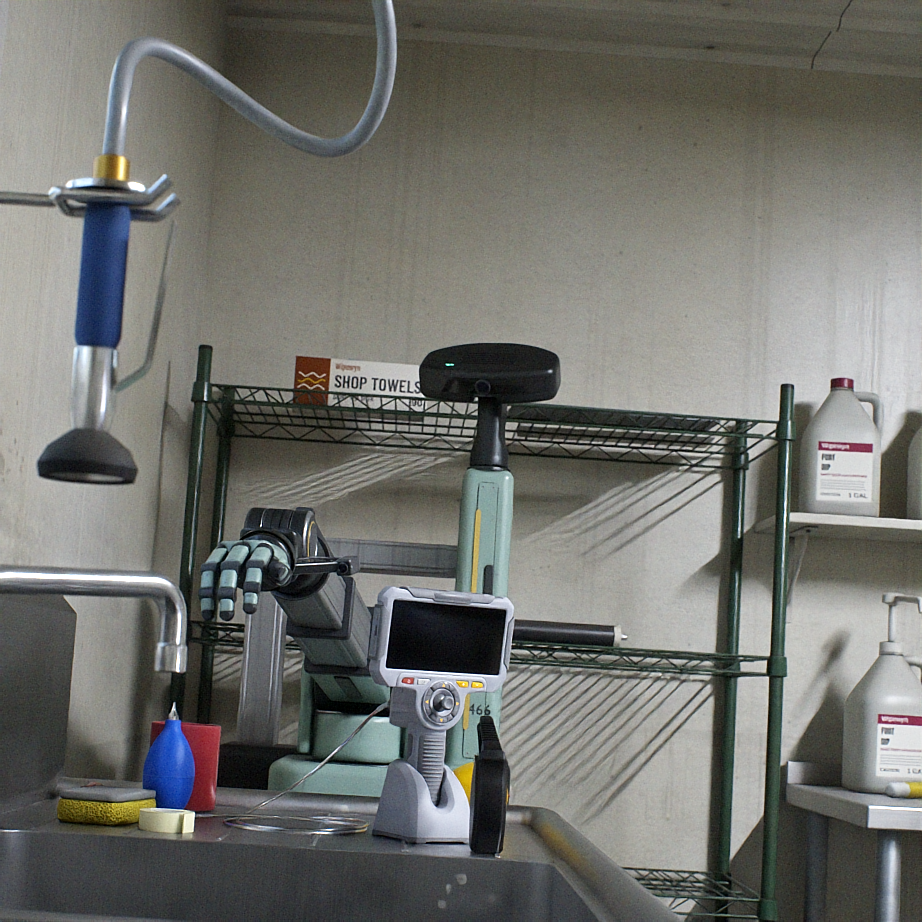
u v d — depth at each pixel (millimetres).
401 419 3256
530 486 3424
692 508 3432
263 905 1580
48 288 2028
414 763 1770
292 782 2417
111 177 1109
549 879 1572
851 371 3483
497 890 1591
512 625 1819
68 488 2225
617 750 3362
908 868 3355
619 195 3512
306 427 3421
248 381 3429
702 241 3506
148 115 2642
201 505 3392
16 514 1941
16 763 1799
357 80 3521
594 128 3529
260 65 3517
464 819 1753
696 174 3525
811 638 3407
